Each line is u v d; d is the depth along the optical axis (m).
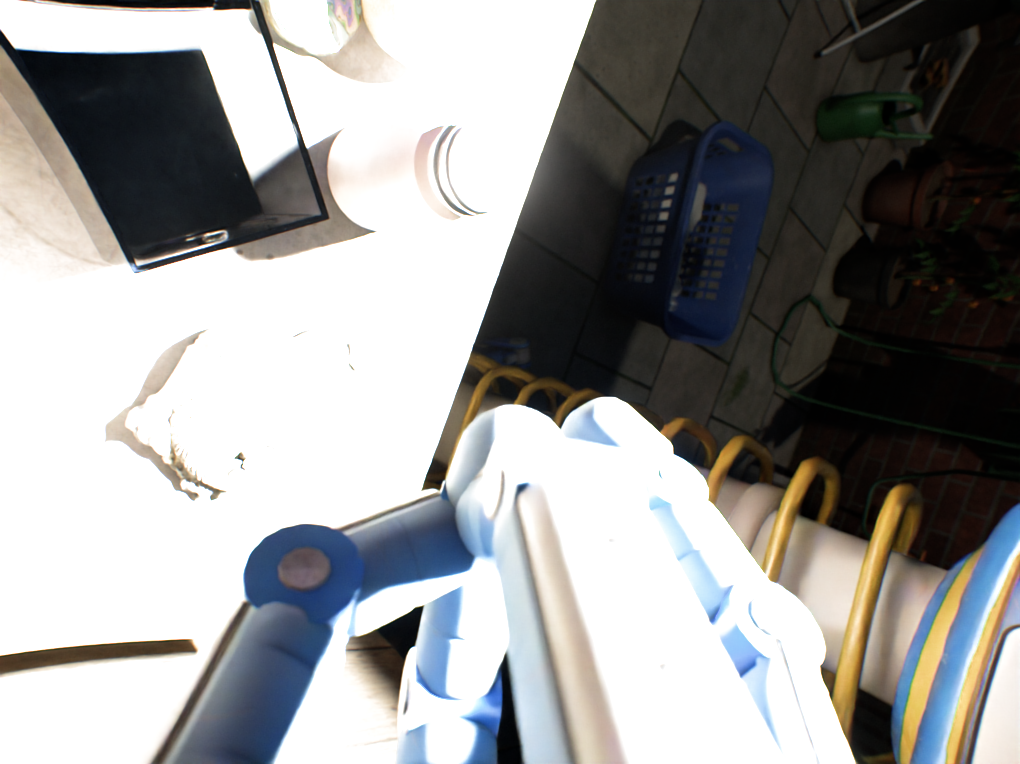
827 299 2.802
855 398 2.853
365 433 0.369
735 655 0.105
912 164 2.948
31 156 0.244
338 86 0.311
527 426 0.100
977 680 0.318
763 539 0.626
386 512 0.101
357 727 0.459
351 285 0.340
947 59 2.696
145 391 0.287
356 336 0.333
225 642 0.078
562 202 1.607
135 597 0.307
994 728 0.312
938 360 2.664
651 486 0.125
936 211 2.766
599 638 0.051
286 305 0.320
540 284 1.627
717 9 1.820
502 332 1.580
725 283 1.822
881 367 2.809
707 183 1.850
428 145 0.257
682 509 0.123
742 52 1.948
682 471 0.132
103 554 0.293
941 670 0.338
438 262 0.374
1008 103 2.783
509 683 1.958
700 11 1.775
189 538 0.317
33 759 0.355
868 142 2.674
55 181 0.249
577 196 1.637
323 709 0.081
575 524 0.063
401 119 0.283
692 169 1.519
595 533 0.062
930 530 2.535
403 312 0.366
